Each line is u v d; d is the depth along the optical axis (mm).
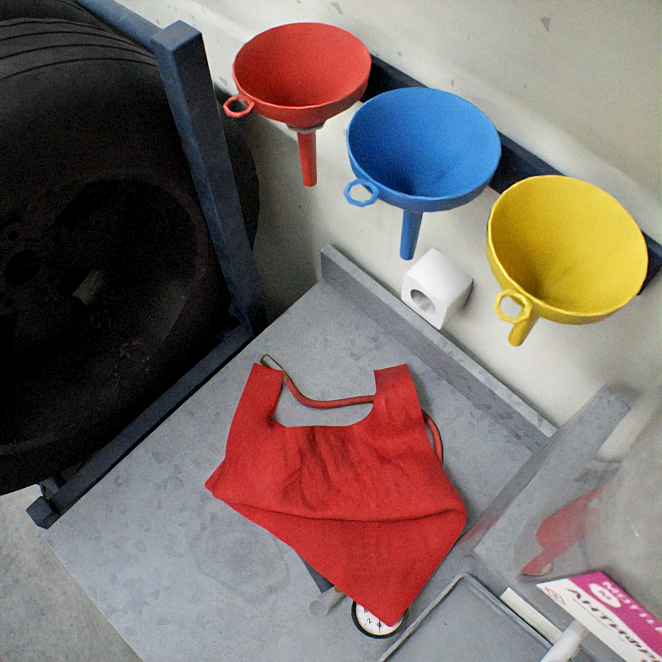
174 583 769
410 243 571
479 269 685
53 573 1594
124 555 785
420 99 492
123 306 907
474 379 822
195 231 795
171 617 748
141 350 908
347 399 876
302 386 897
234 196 711
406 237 564
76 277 998
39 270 784
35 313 835
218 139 621
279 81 548
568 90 424
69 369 876
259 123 826
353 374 904
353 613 727
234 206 725
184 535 799
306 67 550
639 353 568
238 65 510
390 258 825
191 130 584
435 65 508
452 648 726
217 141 622
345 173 754
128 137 572
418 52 511
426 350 873
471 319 776
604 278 442
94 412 876
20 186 507
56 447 832
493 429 863
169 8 770
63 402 854
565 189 449
